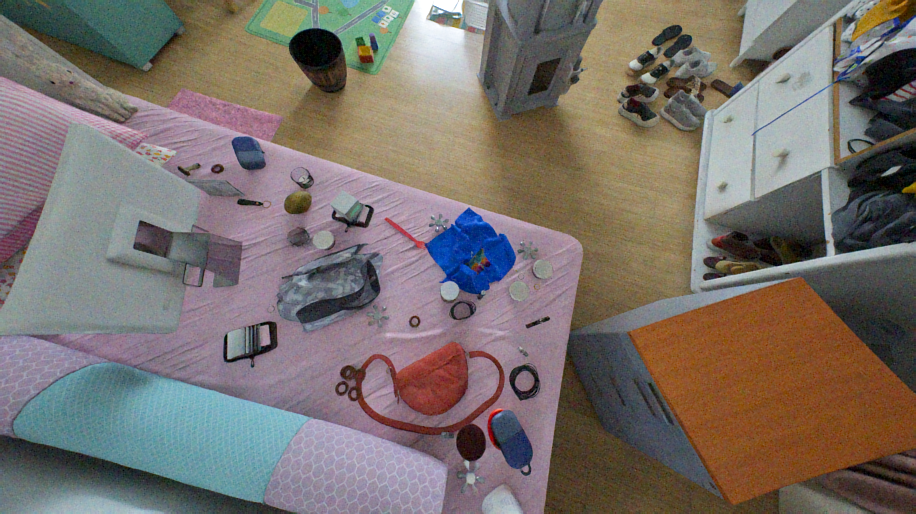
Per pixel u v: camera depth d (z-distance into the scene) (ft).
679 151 6.095
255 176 3.486
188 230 2.746
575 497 4.114
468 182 5.691
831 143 3.956
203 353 2.844
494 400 2.778
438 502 2.184
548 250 3.312
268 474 2.180
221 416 2.349
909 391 2.970
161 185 2.568
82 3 5.317
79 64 6.131
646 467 4.267
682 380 2.889
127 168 2.341
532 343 2.954
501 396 2.803
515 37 4.736
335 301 2.786
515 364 2.898
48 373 2.430
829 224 3.623
